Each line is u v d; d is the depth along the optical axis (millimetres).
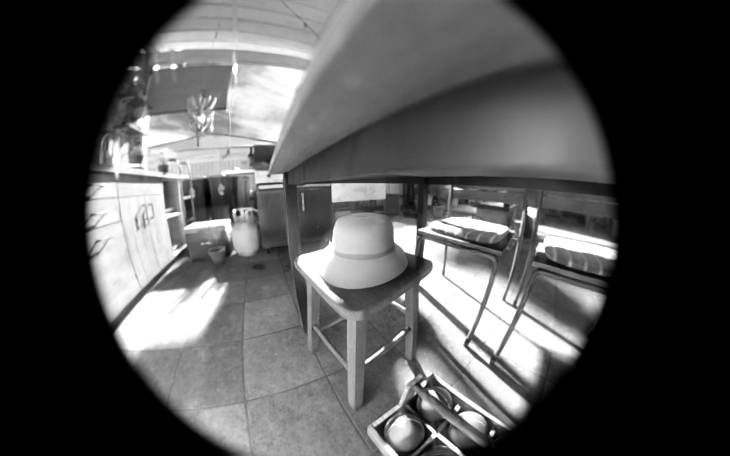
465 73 52
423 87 71
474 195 871
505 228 621
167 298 687
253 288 989
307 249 1744
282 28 1238
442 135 77
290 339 621
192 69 1142
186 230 1193
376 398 371
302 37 1437
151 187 830
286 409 317
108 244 383
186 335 493
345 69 60
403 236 2137
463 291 904
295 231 586
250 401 315
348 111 106
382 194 893
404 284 347
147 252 729
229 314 712
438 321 699
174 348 401
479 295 833
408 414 258
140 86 790
